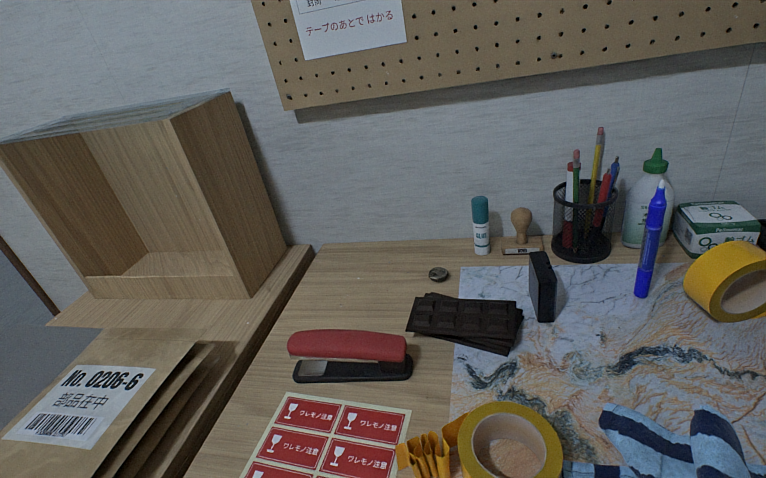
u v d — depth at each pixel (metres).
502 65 0.516
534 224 0.657
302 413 0.448
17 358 0.568
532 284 0.511
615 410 0.373
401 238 0.729
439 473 0.350
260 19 0.550
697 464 0.282
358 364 0.485
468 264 0.628
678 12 0.449
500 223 0.669
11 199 0.902
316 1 0.522
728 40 0.453
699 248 0.533
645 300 0.497
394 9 0.508
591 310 0.499
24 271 1.029
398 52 0.535
